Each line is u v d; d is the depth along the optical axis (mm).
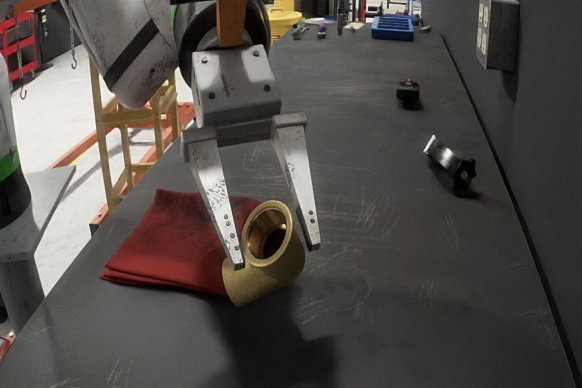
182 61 429
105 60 493
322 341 434
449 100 1059
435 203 660
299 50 1427
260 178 703
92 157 3082
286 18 4078
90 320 420
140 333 417
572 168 480
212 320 445
